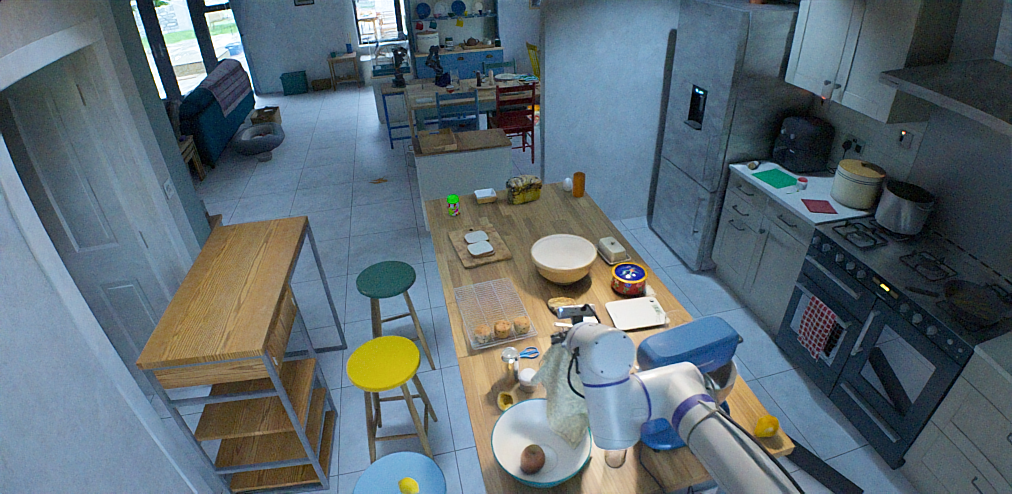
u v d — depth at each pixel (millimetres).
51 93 1848
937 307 1967
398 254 4088
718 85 3018
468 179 4050
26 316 1327
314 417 2412
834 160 3043
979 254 2193
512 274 2246
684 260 3792
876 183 2558
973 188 2173
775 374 2871
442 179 3995
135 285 2443
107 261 2324
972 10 1961
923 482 2130
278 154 6095
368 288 2626
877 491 2200
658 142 4096
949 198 2316
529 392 1675
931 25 2038
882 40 2221
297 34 8298
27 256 1369
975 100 1711
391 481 1693
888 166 2654
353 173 5500
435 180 3986
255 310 1967
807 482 2281
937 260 2191
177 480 2054
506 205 2805
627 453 1467
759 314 3276
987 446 1729
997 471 1670
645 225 4350
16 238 1324
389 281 2673
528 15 6881
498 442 1428
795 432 2526
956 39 2095
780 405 2680
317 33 8373
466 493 2331
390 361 2175
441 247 2456
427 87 5549
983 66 1765
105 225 2233
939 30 2063
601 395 976
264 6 7915
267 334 1862
